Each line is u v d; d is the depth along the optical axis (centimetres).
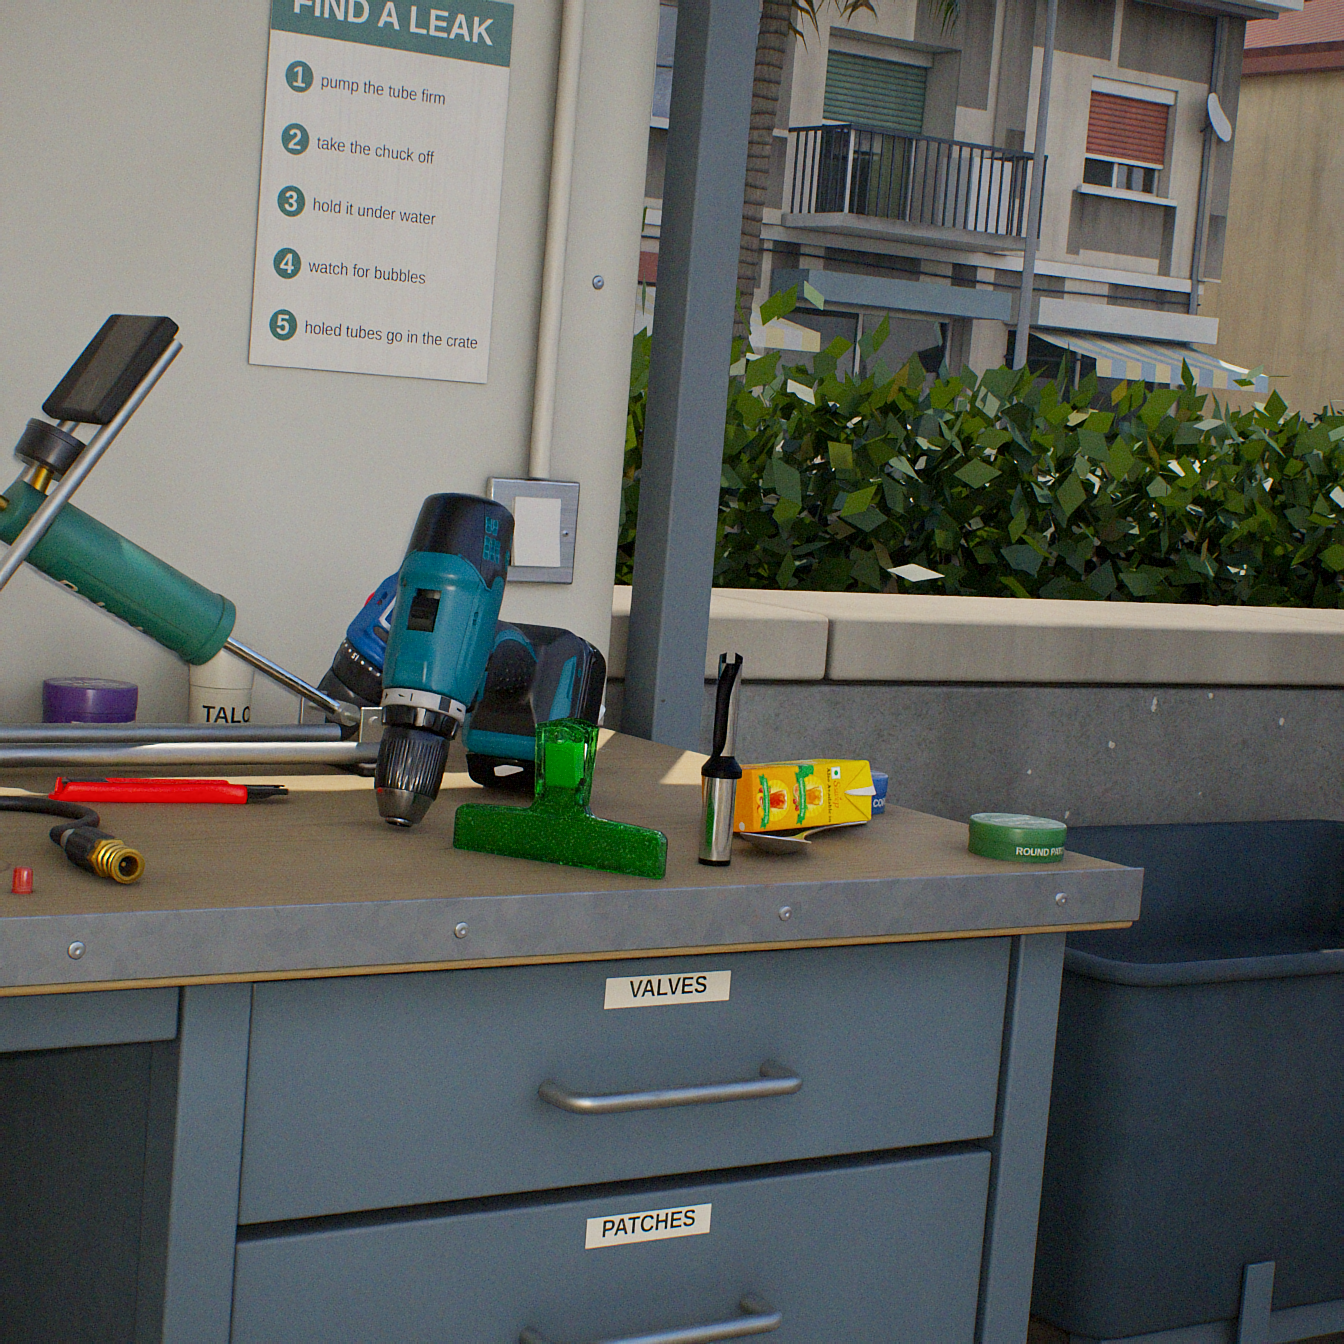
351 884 146.8
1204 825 269.0
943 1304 175.9
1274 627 276.0
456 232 212.6
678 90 222.1
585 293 220.4
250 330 203.8
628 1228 160.4
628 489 296.3
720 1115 163.4
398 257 209.9
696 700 226.6
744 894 156.0
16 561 173.5
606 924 150.8
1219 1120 199.6
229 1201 144.3
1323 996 204.4
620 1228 160.1
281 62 202.3
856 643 244.4
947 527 323.4
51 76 192.6
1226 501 349.6
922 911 164.0
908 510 324.0
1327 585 375.3
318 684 211.0
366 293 208.8
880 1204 171.6
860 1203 170.7
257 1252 146.4
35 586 196.8
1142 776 268.0
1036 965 175.9
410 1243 151.9
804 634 240.7
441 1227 152.9
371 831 164.7
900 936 163.6
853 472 312.2
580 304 220.2
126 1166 148.3
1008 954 175.2
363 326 209.0
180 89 198.3
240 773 184.2
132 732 188.3
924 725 250.9
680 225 221.7
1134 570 356.1
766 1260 166.9
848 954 167.5
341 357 208.3
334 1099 147.9
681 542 223.6
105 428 176.0
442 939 144.8
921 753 251.2
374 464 211.4
